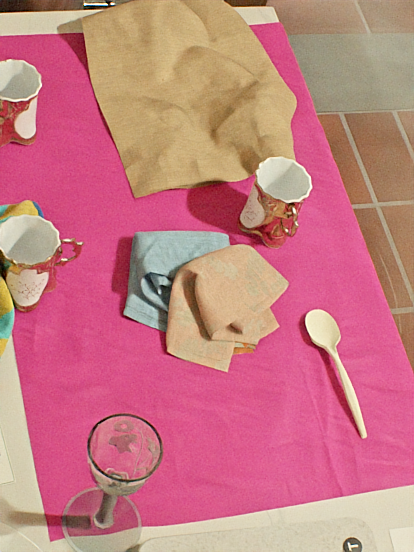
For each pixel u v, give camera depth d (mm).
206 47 1386
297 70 1400
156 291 1162
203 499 1055
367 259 1250
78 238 1195
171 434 1087
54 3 1589
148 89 1333
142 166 1255
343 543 1037
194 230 1230
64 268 1171
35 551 970
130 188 1246
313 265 1235
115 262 1187
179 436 1088
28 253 1147
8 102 1189
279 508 1066
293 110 1344
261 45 1412
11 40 1339
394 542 1066
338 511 1075
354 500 1085
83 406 1086
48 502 1024
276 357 1159
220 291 1155
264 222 1211
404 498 1096
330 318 1191
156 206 1239
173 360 1134
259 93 1312
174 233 1197
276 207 1189
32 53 1333
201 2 1430
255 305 1170
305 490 1081
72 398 1089
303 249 1245
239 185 1278
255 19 1441
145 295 1150
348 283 1230
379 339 1194
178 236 1195
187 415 1102
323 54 2760
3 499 1018
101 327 1140
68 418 1076
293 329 1183
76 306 1148
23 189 1218
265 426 1112
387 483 1101
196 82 1343
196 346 1144
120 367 1118
